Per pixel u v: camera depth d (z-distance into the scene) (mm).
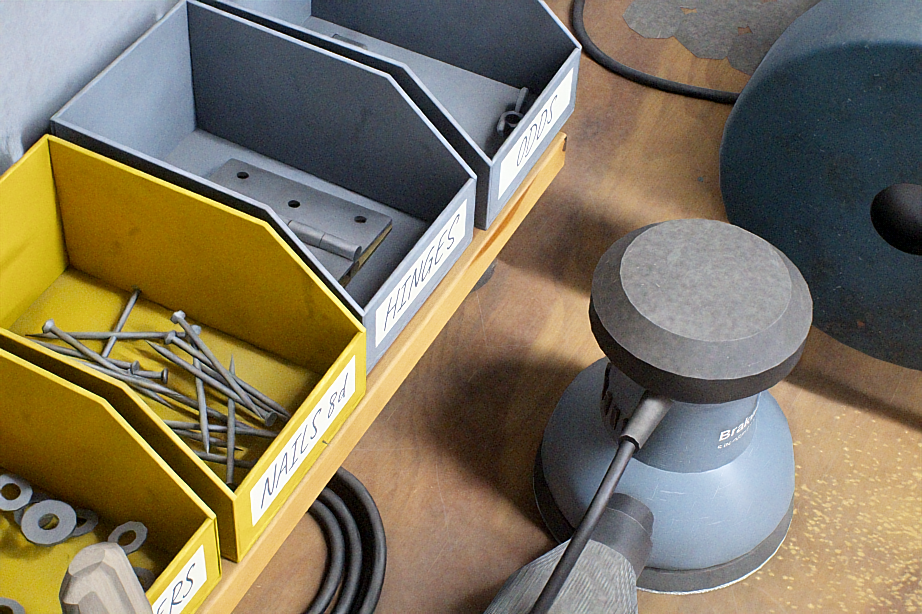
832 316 834
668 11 1090
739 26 1085
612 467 705
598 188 978
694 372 707
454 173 685
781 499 792
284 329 644
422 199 704
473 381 875
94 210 652
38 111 662
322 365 647
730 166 804
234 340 662
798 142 776
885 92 736
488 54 766
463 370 880
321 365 648
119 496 585
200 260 641
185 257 644
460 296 704
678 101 1033
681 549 774
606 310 727
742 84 1046
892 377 889
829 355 898
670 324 711
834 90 748
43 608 577
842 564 808
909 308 807
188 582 565
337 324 627
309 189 714
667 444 761
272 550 616
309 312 630
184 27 703
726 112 1028
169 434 562
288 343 649
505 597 726
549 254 940
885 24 726
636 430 713
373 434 849
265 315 644
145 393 630
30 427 586
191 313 666
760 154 790
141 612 516
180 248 642
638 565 753
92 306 671
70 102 651
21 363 561
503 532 812
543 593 703
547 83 761
